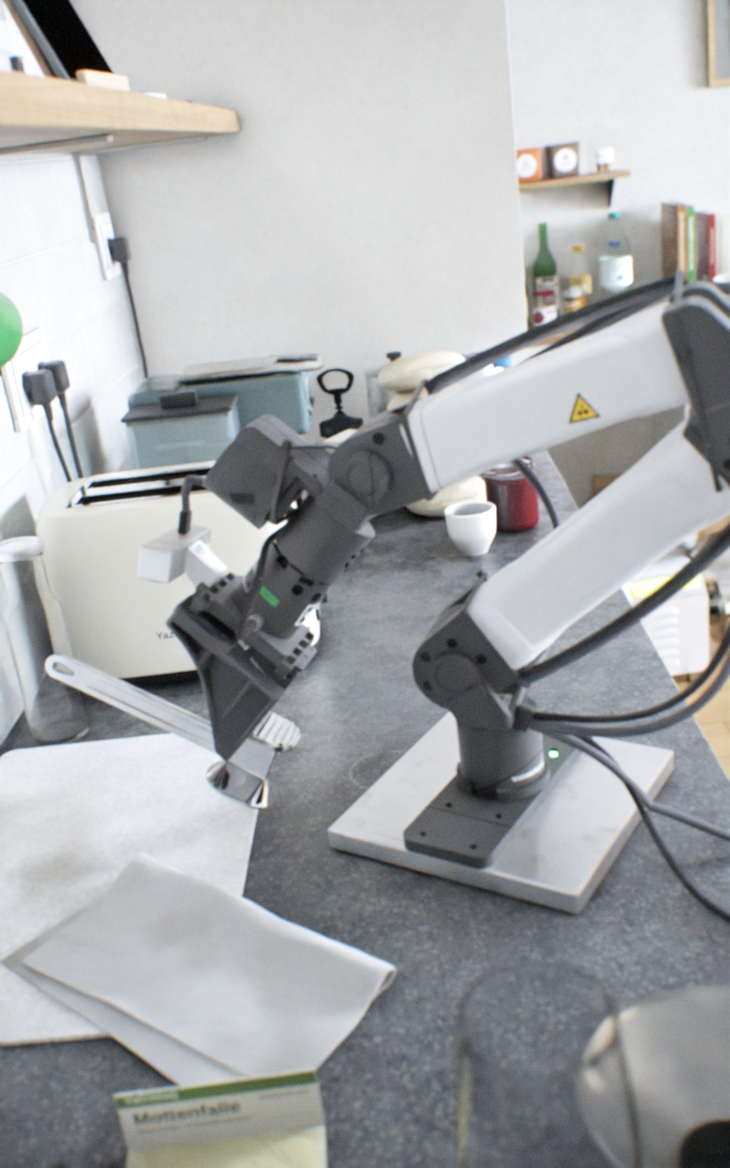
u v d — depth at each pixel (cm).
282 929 75.4
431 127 168.8
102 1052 68.8
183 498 86.5
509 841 80.4
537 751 84.2
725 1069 57.1
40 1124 64.1
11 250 127.2
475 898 78.1
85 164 163.2
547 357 73.1
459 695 80.4
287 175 171.5
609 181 348.0
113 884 82.8
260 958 74.0
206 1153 60.7
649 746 90.6
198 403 138.4
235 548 110.8
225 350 180.8
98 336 159.3
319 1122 61.6
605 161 338.6
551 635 78.6
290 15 163.9
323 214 173.3
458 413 74.6
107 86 110.9
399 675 111.8
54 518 110.8
